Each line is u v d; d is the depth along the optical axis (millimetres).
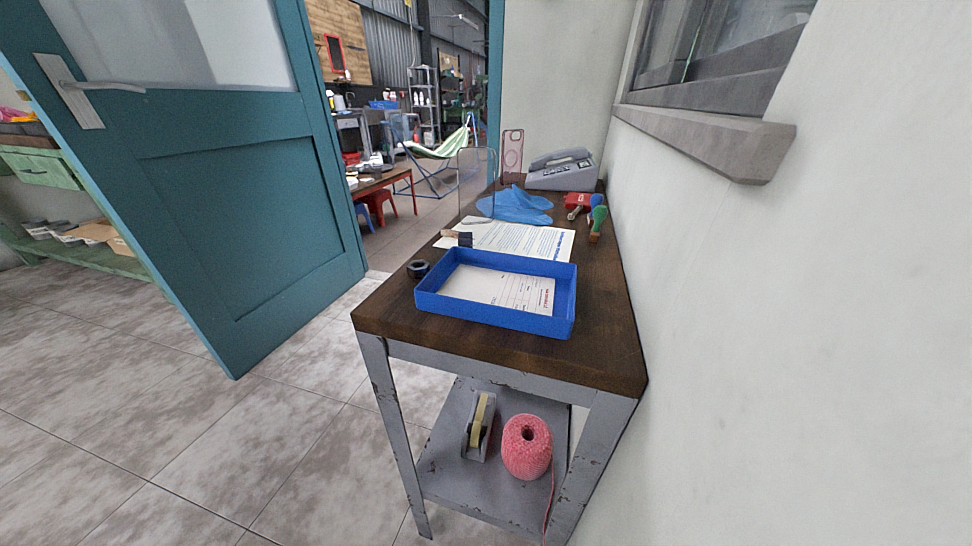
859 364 97
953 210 80
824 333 111
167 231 890
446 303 335
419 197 3369
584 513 436
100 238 1468
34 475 879
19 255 1872
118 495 838
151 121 818
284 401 1102
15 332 1397
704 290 204
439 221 2728
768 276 145
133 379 1177
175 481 870
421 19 5896
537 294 375
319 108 1333
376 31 4655
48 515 797
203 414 1053
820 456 105
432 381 1189
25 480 867
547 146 1156
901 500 81
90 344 1337
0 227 1785
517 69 1052
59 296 1646
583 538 417
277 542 755
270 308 1263
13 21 600
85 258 1662
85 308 1558
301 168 1311
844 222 111
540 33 981
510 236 548
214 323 1059
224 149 1011
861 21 118
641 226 393
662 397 241
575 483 403
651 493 231
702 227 222
